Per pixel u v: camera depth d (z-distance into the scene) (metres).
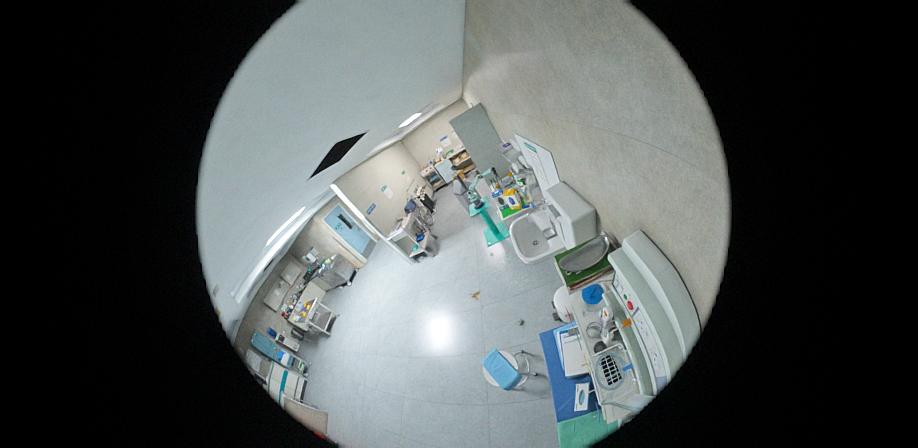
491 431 0.762
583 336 0.633
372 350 2.214
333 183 2.525
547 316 1.488
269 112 0.279
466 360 1.532
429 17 0.408
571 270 0.461
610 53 0.142
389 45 0.469
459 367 1.492
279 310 3.581
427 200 5.297
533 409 0.817
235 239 0.495
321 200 3.986
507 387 0.844
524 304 1.743
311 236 4.446
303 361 2.284
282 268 4.487
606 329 0.581
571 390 0.618
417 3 0.295
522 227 1.652
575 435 0.307
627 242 0.294
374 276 4.200
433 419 1.026
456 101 5.161
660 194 0.193
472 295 2.238
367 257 5.423
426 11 0.360
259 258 1.827
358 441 0.690
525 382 1.071
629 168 0.263
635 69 0.120
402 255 3.493
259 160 0.397
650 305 0.197
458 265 2.861
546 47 0.278
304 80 0.312
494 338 1.604
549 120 0.544
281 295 3.810
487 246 2.811
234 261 0.577
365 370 1.899
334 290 5.108
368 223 3.013
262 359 1.764
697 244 0.112
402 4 0.270
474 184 2.393
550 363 0.852
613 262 0.326
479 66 0.926
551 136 0.613
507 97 0.849
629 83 0.149
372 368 1.896
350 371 1.962
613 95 0.202
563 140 0.528
